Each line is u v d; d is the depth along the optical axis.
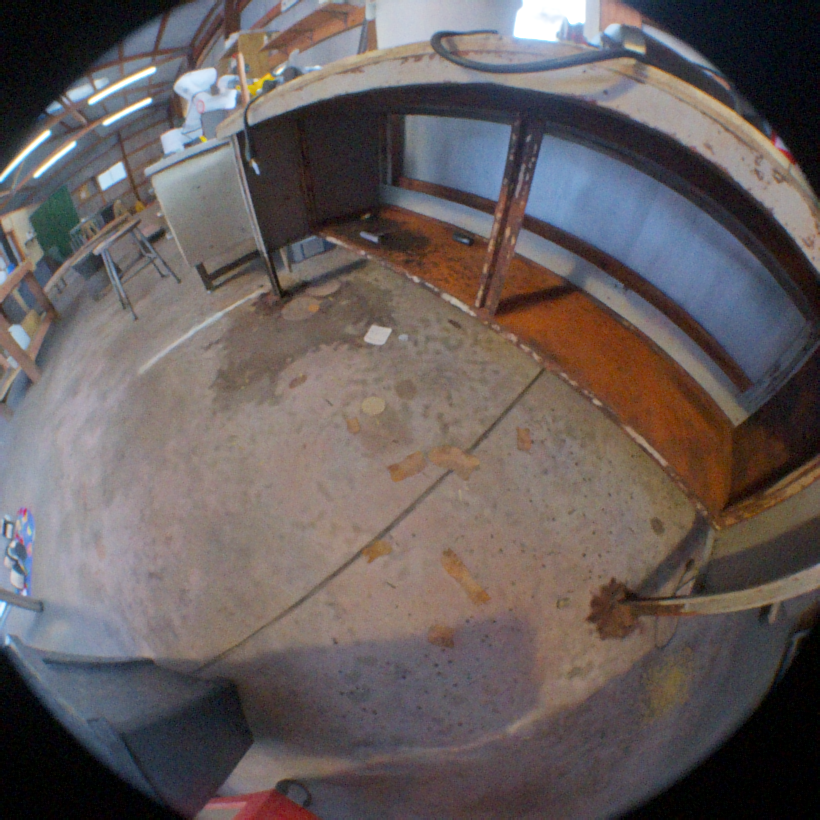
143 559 0.467
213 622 0.420
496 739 0.284
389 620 0.465
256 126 0.483
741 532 0.240
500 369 0.823
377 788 0.197
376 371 0.808
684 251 0.518
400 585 0.507
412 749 0.282
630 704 0.256
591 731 0.239
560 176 0.702
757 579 0.128
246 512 0.575
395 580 0.512
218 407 0.732
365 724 0.322
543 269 0.740
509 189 0.367
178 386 0.775
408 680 0.389
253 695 0.332
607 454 0.667
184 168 0.509
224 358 0.839
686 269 0.550
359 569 0.523
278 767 0.208
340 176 0.829
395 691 0.374
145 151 3.142
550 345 0.558
